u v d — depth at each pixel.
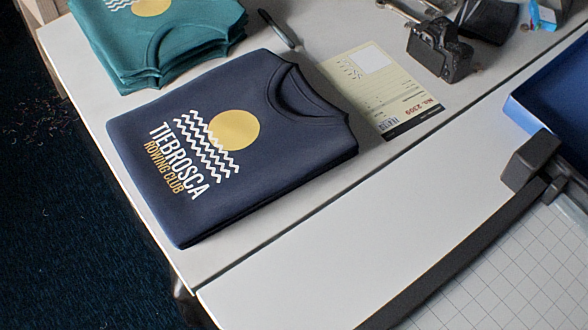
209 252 0.715
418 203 0.668
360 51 0.956
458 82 0.912
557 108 0.767
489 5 1.041
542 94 0.785
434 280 0.549
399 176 0.694
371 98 0.885
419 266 0.615
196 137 0.791
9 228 1.643
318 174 0.784
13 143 1.867
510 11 1.022
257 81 0.863
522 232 0.600
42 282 1.529
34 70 2.111
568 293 0.549
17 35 2.266
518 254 0.582
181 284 1.269
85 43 0.981
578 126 0.745
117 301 1.502
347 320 0.576
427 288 0.544
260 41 0.973
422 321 0.537
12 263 1.564
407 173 0.697
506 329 0.527
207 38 0.903
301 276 0.609
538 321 0.530
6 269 1.549
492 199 0.671
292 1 1.049
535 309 0.539
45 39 0.994
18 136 1.888
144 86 0.892
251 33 0.987
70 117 1.942
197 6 0.952
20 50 2.197
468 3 1.046
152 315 1.479
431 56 0.899
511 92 0.735
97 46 0.912
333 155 0.761
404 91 0.896
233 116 0.813
